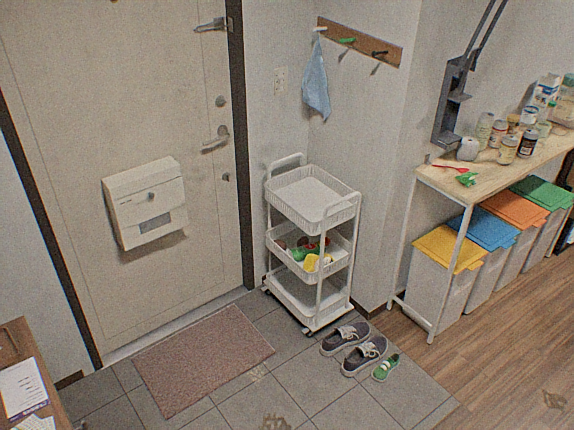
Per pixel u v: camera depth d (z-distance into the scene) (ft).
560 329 8.464
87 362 7.582
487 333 8.390
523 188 8.954
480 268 7.987
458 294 7.876
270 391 7.512
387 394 7.481
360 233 7.831
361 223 7.711
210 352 8.020
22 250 5.984
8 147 5.269
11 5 4.803
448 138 6.767
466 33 6.127
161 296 8.087
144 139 6.429
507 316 8.683
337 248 8.190
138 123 6.261
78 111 5.723
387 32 5.885
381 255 7.713
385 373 7.653
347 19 6.333
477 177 6.788
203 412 7.239
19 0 4.822
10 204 5.608
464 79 6.246
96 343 7.743
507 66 7.120
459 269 7.338
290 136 7.757
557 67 8.092
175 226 7.110
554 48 7.700
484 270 7.998
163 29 5.839
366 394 7.480
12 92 5.200
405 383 7.631
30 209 5.782
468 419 7.172
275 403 7.357
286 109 7.417
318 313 7.958
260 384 7.606
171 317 8.493
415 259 7.899
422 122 6.534
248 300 8.949
